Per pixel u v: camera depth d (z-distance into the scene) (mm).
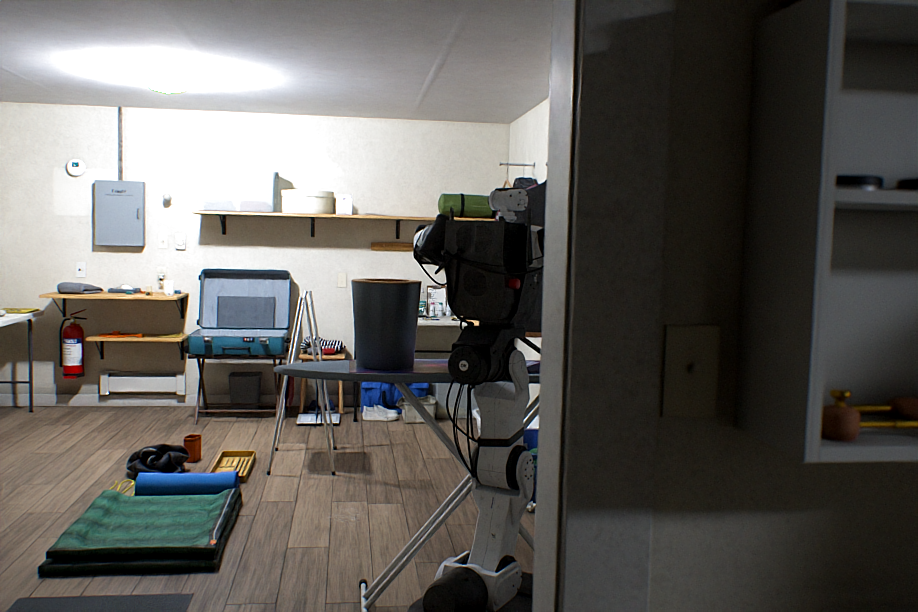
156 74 4806
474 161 6805
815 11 896
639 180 1012
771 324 978
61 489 4465
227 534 3821
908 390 1092
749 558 1089
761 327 1002
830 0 868
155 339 6307
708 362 1055
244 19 3677
